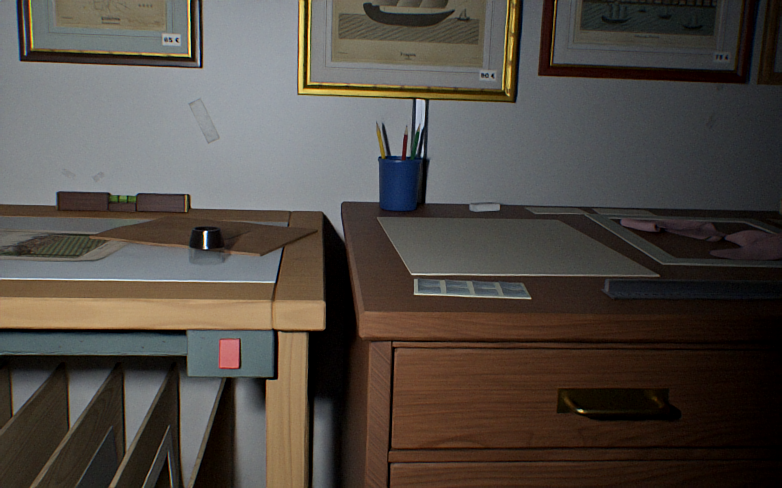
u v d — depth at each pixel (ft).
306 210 5.326
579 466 3.076
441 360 2.949
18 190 5.133
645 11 5.214
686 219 5.050
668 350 3.035
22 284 3.283
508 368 2.978
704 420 3.091
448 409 2.985
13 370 5.334
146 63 4.963
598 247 4.079
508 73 5.180
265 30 5.099
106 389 4.847
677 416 3.077
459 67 5.166
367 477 3.004
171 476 4.945
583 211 5.225
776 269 3.763
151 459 4.480
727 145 5.516
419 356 2.938
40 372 5.353
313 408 5.575
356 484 3.622
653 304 3.078
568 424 3.041
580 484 3.090
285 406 3.405
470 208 5.107
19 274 3.439
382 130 5.279
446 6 5.087
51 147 5.105
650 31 5.244
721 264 3.793
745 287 3.258
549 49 5.179
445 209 5.126
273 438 3.426
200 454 4.001
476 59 5.173
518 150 5.387
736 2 5.249
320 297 3.259
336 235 5.375
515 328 2.891
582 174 5.457
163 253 3.930
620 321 2.923
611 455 3.084
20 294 3.141
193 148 5.187
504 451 3.040
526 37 5.259
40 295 3.138
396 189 4.943
